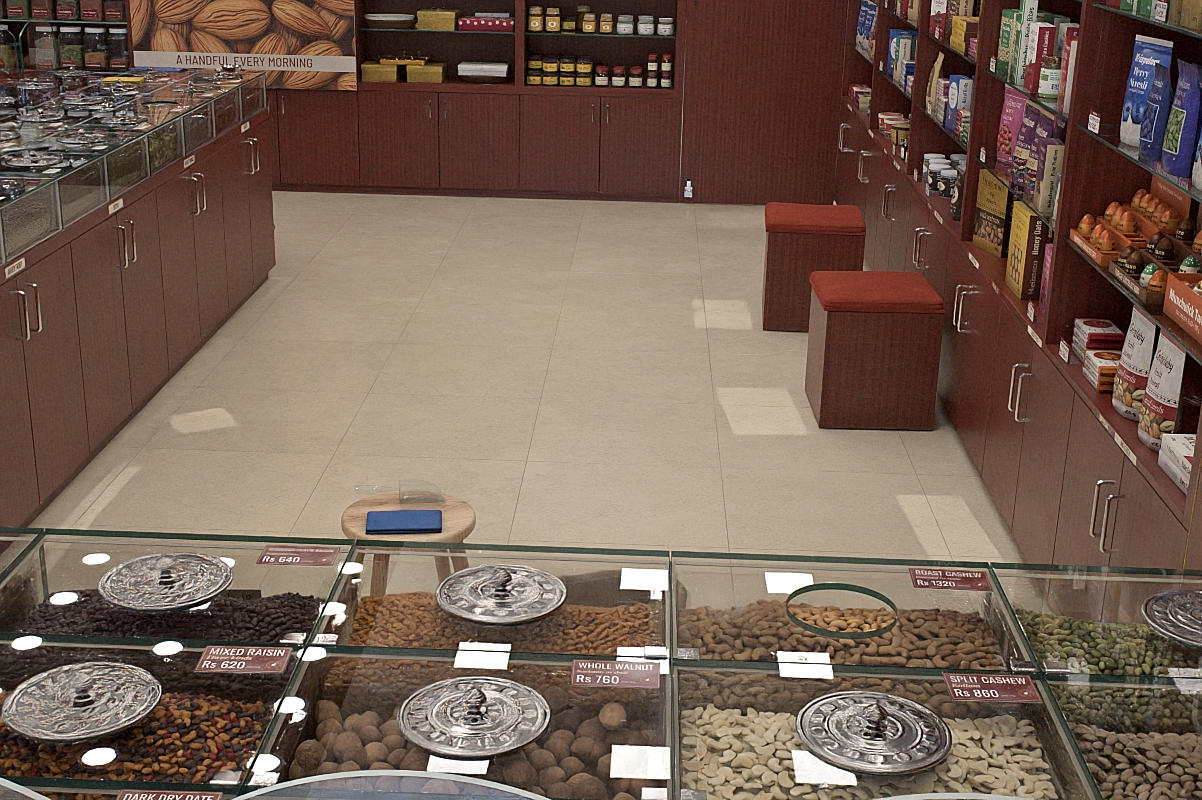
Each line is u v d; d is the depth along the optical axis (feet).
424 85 28.452
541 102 28.469
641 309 21.922
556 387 18.534
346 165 29.000
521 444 16.671
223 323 20.743
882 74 23.483
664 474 15.929
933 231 18.637
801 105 28.301
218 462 15.981
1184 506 9.884
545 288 22.909
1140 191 12.605
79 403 15.205
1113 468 11.232
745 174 28.759
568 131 28.624
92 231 15.404
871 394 17.190
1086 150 12.722
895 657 6.151
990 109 16.515
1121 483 11.034
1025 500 13.762
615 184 28.915
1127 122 11.671
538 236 26.149
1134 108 11.585
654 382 18.796
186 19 28.135
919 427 17.316
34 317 14.014
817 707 5.497
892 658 6.151
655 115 28.464
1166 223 11.887
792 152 28.590
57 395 14.627
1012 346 14.440
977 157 16.682
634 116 28.485
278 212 27.511
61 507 14.784
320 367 19.076
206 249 19.403
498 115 28.579
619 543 14.269
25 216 13.945
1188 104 10.312
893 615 6.404
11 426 13.584
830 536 14.523
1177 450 10.231
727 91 28.271
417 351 19.792
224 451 16.283
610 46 29.205
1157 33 12.398
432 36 29.276
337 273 23.488
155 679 5.580
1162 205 12.065
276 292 22.371
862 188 24.987
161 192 17.540
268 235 22.547
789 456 16.500
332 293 22.385
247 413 17.423
